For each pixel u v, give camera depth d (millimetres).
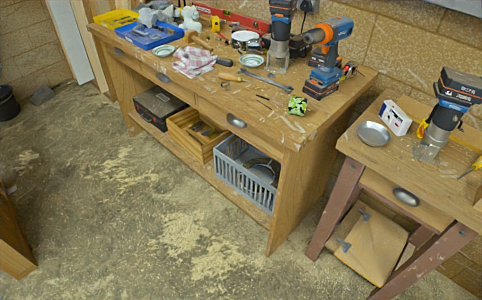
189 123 1833
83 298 1216
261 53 1109
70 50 2270
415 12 841
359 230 1272
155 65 1089
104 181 1759
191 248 1446
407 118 807
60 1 1998
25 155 1911
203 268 1368
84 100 2447
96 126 2169
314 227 1549
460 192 681
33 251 1371
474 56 779
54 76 2638
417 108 935
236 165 1312
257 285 1309
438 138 708
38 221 1512
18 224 1462
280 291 1288
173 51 1145
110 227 1515
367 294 1265
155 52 1111
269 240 1285
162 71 1072
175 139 1719
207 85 943
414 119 906
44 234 1453
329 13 1071
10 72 2277
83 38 2019
